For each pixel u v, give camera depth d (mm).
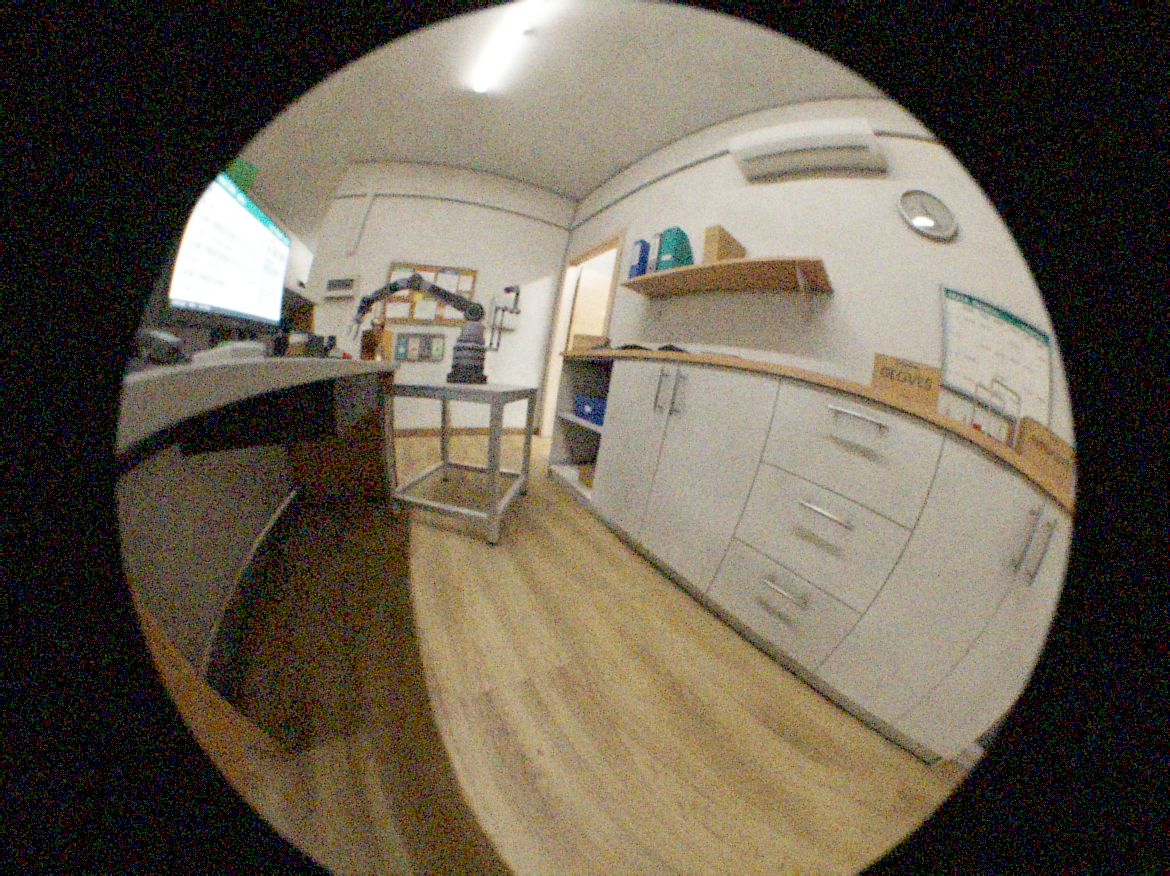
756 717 460
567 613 825
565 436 1917
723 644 741
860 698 340
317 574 609
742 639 759
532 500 1572
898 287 415
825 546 541
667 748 406
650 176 1258
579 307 2697
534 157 1345
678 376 886
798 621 583
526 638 696
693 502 925
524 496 1603
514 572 968
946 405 373
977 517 165
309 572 596
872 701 301
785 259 637
